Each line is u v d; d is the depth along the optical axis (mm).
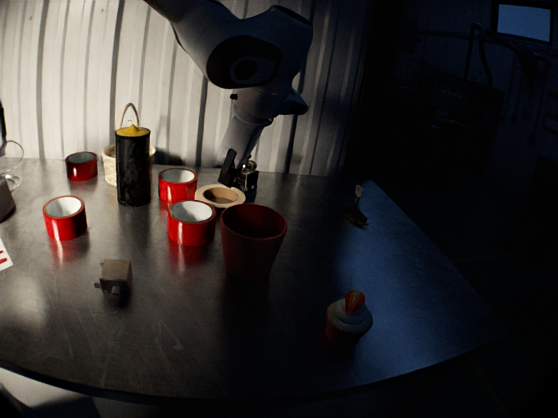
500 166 4458
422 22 6506
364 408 1078
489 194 3972
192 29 417
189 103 846
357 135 969
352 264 589
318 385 336
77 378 271
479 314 464
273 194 821
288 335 413
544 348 1252
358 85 920
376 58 870
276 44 419
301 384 336
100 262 450
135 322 383
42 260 437
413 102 3836
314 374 352
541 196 3155
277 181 901
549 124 3272
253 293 484
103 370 296
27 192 617
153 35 762
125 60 776
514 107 4039
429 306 488
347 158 1003
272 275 532
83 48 725
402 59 7558
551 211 2944
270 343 395
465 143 5386
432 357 378
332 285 526
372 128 967
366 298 501
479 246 2507
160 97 836
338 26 833
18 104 740
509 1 3646
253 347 385
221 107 880
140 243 549
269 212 546
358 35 846
